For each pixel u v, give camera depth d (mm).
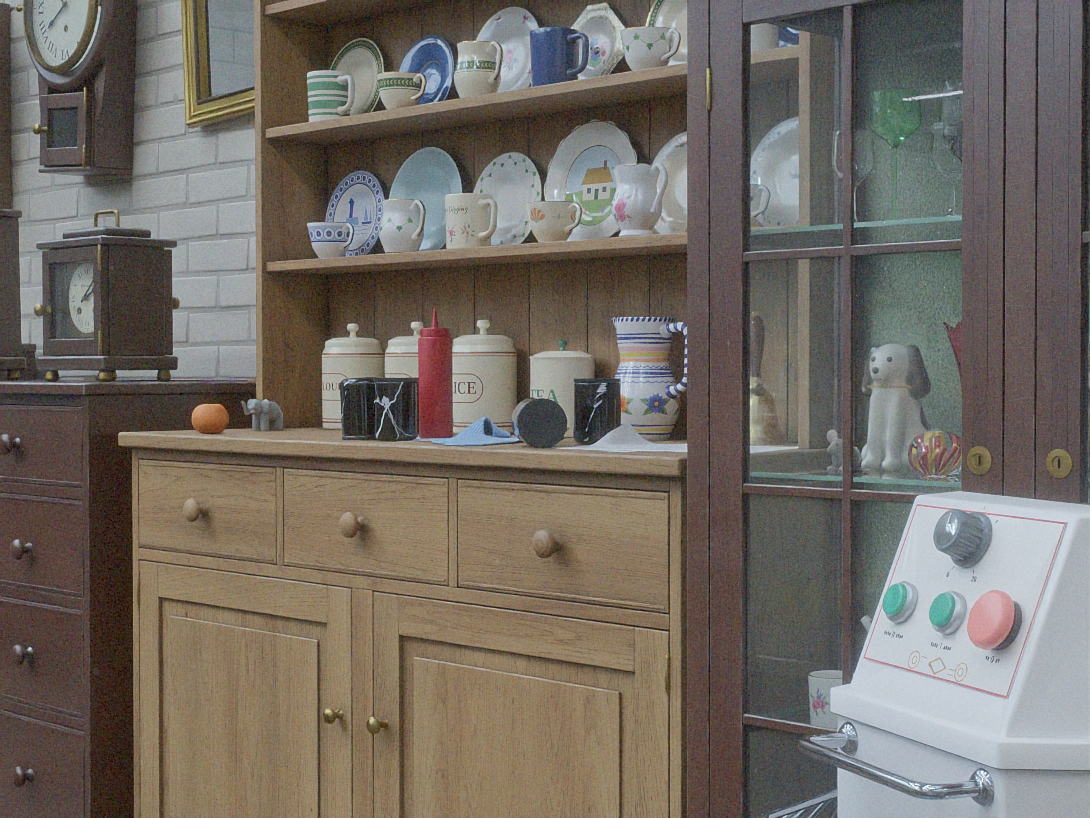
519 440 2756
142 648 3250
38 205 4391
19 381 3662
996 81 1929
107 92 3998
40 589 3422
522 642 2556
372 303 3450
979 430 1950
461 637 2647
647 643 2389
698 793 2238
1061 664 1094
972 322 1954
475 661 2638
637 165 2795
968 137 1954
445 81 3252
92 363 3457
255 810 3019
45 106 4131
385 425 2820
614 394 2684
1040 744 1077
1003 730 1093
